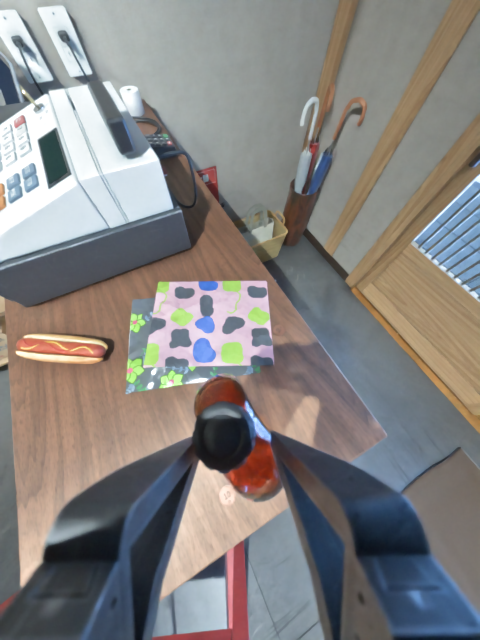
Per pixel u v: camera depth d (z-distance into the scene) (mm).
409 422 1165
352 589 52
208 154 1064
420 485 1034
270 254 1580
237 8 733
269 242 1435
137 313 404
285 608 866
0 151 368
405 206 1011
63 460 303
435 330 1172
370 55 899
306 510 87
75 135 335
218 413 106
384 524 53
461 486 1039
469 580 902
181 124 916
